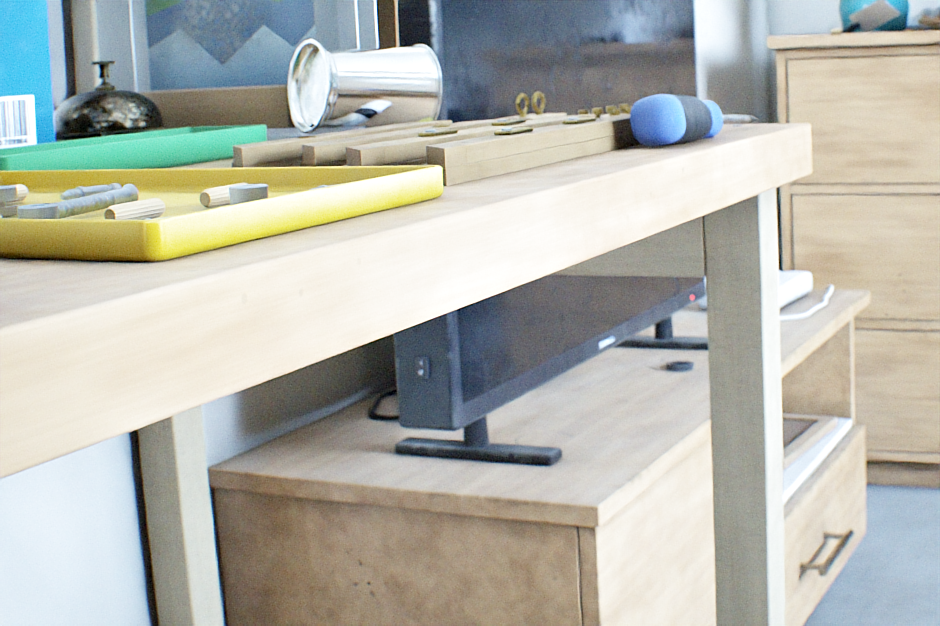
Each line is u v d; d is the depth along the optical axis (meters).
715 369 1.099
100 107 1.024
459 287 0.583
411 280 0.548
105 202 0.606
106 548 1.292
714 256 1.091
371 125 1.053
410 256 0.548
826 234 2.717
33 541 1.204
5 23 0.921
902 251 2.666
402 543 1.357
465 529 1.330
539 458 1.399
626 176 0.750
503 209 0.620
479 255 0.599
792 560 1.892
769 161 0.994
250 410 1.506
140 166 0.893
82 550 1.262
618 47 1.714
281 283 0.470
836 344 2.294
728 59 3.025
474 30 1.379
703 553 1.553
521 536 1.308
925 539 2.433
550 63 1.537
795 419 2.261
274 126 1.092
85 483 1.269
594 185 0.711
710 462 1.574
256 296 0.457
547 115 1.094
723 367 1.096
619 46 1.717
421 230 0.556
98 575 1.280
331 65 1.019
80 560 1.259
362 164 0.719
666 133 0.883
